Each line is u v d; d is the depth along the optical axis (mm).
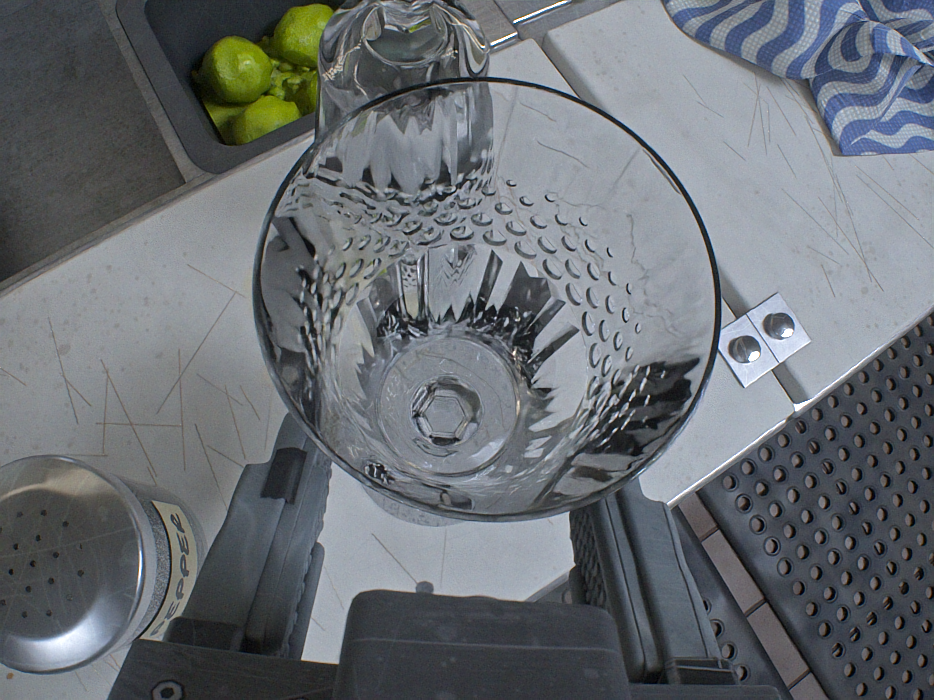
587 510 168
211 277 331
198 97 488
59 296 321
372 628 76
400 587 302
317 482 148
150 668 91
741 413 338
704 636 120
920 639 1206
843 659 1185
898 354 1361
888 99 377
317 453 157
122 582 208
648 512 150
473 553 309
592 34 392
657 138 376
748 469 1278
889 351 1374
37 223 494
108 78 532
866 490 1288
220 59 444
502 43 406
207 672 92
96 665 279
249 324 327
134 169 513
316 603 297
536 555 311
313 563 157
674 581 132
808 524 1248
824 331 355
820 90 387
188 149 379
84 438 305
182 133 382
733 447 333
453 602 81
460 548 309
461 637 77
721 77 393
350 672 71
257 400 318
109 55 538
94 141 516
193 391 316
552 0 416
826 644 1190
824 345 353
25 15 543
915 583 1235
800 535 1241
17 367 310
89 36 542
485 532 312
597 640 78
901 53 341
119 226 351
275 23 488
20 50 533
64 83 528
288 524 135
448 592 303
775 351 347
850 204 378
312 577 153
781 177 378
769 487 1260
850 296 362
